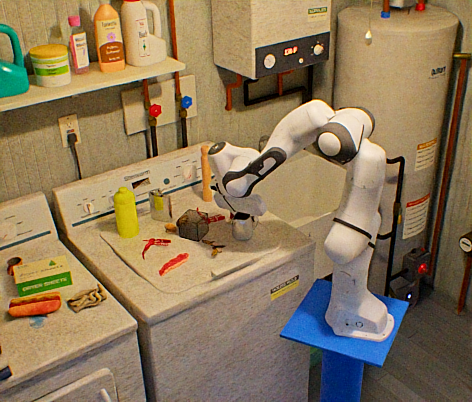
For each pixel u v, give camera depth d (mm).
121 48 2149
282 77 2816
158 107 2402
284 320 2336
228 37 2445
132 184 2396
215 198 2226
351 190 1810
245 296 2143
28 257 2178
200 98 2627
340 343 2008
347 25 2636
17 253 2191
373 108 2708
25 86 1983
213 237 2265
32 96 1969
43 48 2031
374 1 3020
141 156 2564
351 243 1835
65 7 2132
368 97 2696
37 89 2024
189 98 2473
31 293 1996
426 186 2961
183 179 2518
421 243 3164
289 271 2235
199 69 2565
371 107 2710
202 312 2044
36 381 1756
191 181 2539
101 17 2068
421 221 3061
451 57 2704
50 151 2311
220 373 2231
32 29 2094
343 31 2678
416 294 3310
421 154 2829
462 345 3128
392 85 2634
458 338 3172
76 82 2079
